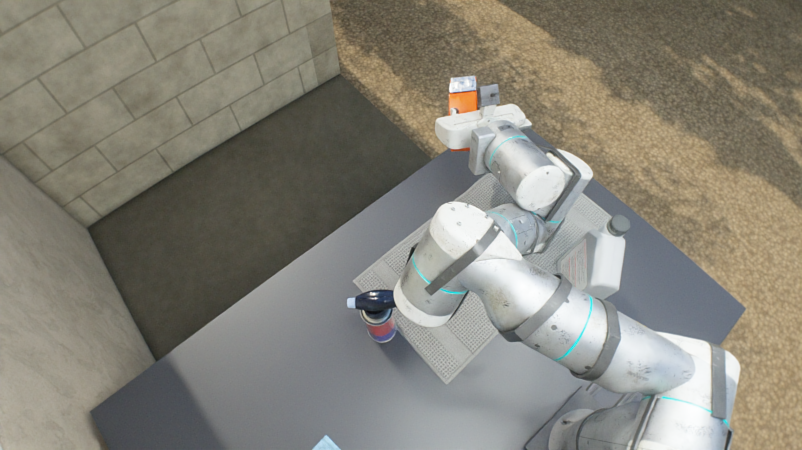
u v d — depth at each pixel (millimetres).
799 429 1651
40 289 1245
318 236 2083
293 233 2092
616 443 650
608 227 909
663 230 2097
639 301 1092
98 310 1586
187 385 1016
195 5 1730
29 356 971
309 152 2309
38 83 1517
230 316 1092
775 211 2135
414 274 658
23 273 1202
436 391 1004
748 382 1756
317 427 973
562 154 893
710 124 2399
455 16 2823
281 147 2327
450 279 619
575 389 1000
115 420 978
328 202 2168
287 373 1028
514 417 975
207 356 1047
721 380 569
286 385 1015
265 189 2208
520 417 975
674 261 1139
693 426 547
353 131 2368
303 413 987
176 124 2071
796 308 1896
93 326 1449
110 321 1630
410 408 989
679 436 546
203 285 1979
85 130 1777
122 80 1742
